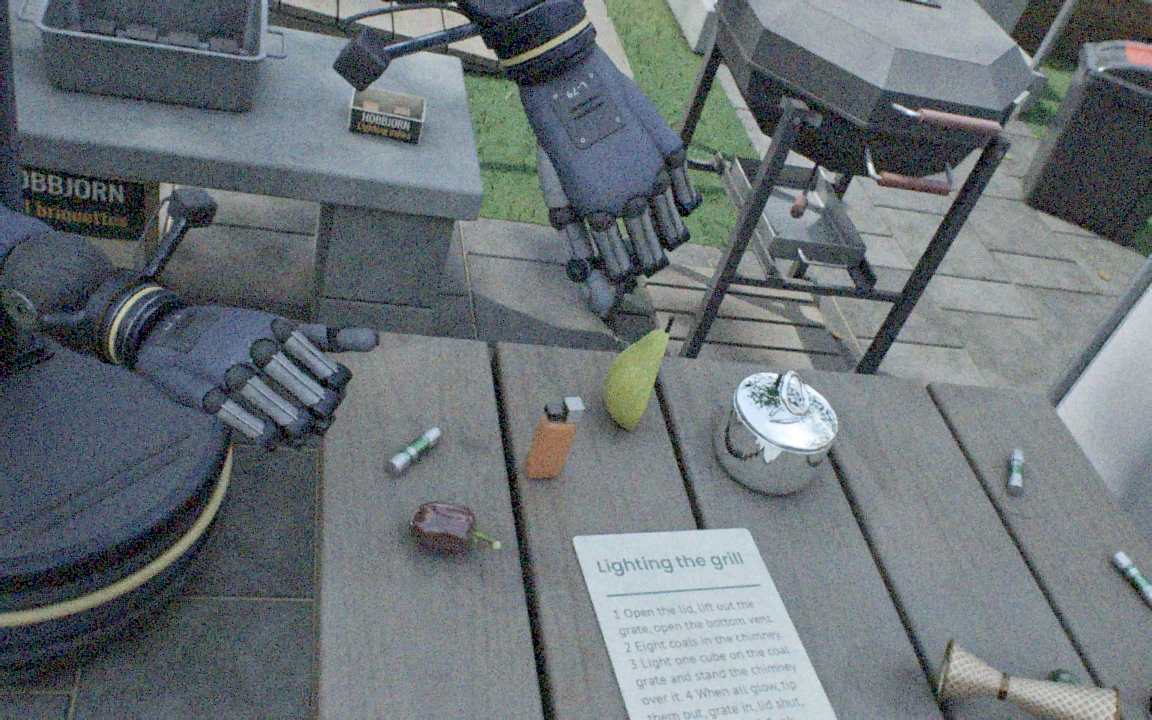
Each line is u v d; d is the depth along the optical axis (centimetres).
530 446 86.4
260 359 66.0
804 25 158.2
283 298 205.3
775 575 82.9
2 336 136.8
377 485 79.2
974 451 101.4
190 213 76.7
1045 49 369.3
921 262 185.8
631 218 64.3
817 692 75.3
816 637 79.3
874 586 84.7
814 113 161.4
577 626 74.4
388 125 168.3
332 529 75.1
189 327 68.6
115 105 157.4
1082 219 323.4
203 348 66.9
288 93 172.6
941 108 156.8
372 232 170.3
